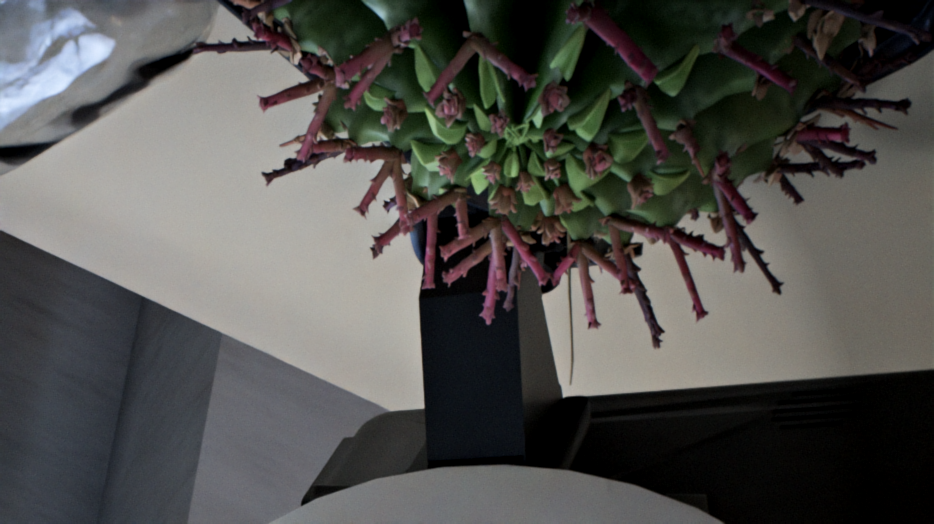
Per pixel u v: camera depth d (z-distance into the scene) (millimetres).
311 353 529
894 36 253
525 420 382
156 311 1073
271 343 530
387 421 429
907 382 376
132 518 991
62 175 488
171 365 998
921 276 444
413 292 495
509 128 242
